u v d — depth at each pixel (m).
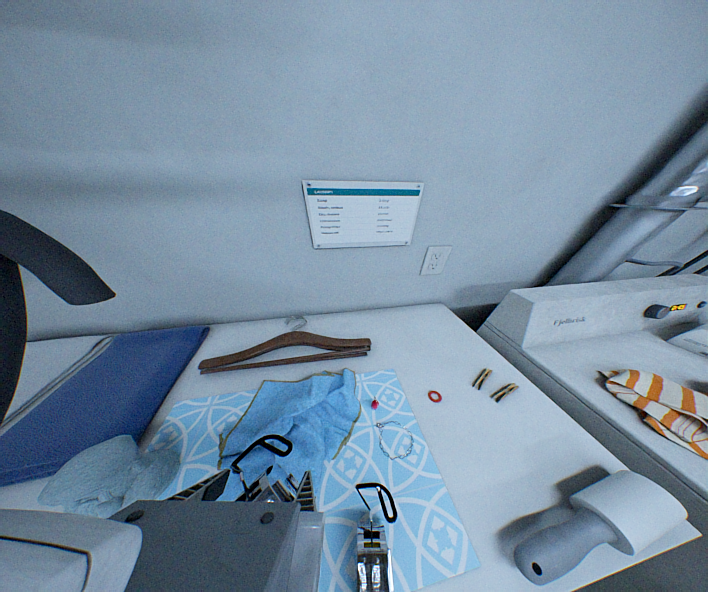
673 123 0.387
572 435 0.319
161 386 0.372
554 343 0.487
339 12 0.228
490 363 0.449
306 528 0.107
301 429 0.300
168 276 0.433
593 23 0.270
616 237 0.485
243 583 0.067
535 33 0.267
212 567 0.071
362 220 0.412
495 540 0.222
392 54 0.258
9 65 0.215
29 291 0.402
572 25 0.268
